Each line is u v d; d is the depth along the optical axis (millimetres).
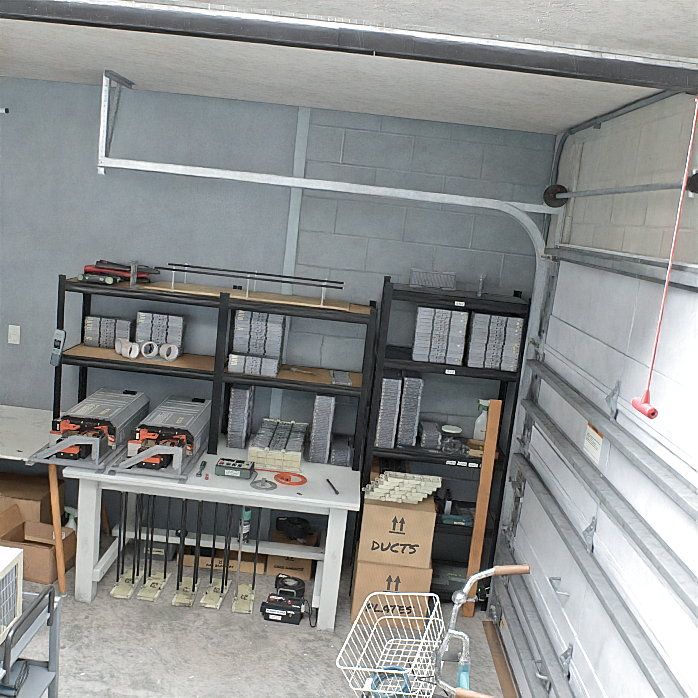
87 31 2858
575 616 2961
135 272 4199
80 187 4474
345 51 1402
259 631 3896
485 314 4090
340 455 4270
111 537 4760
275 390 4646
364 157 4404
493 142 4369
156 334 4427
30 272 4571
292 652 3743
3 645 2393
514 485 4015
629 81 1377
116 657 3537
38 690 2621
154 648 3644
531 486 3606
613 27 2034
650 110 2896
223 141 4407
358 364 4618
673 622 2111
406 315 4557
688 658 1999
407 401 4271
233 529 4824
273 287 4548
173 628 3834
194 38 2791
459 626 4159
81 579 3949
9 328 4630
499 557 4230
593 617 2761
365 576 4019
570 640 2962
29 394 4705
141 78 3932
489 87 3128
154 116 4392
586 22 2018
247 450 4370
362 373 4538
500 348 4129
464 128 4360
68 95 4384
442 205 4439
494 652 3926
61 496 4660
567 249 3620
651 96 2827
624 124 3185
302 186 3904
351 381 4290
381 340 4096
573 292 3490
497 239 4465
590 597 2817
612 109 3303
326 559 3892
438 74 2976
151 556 4212
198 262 4534
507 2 1924
